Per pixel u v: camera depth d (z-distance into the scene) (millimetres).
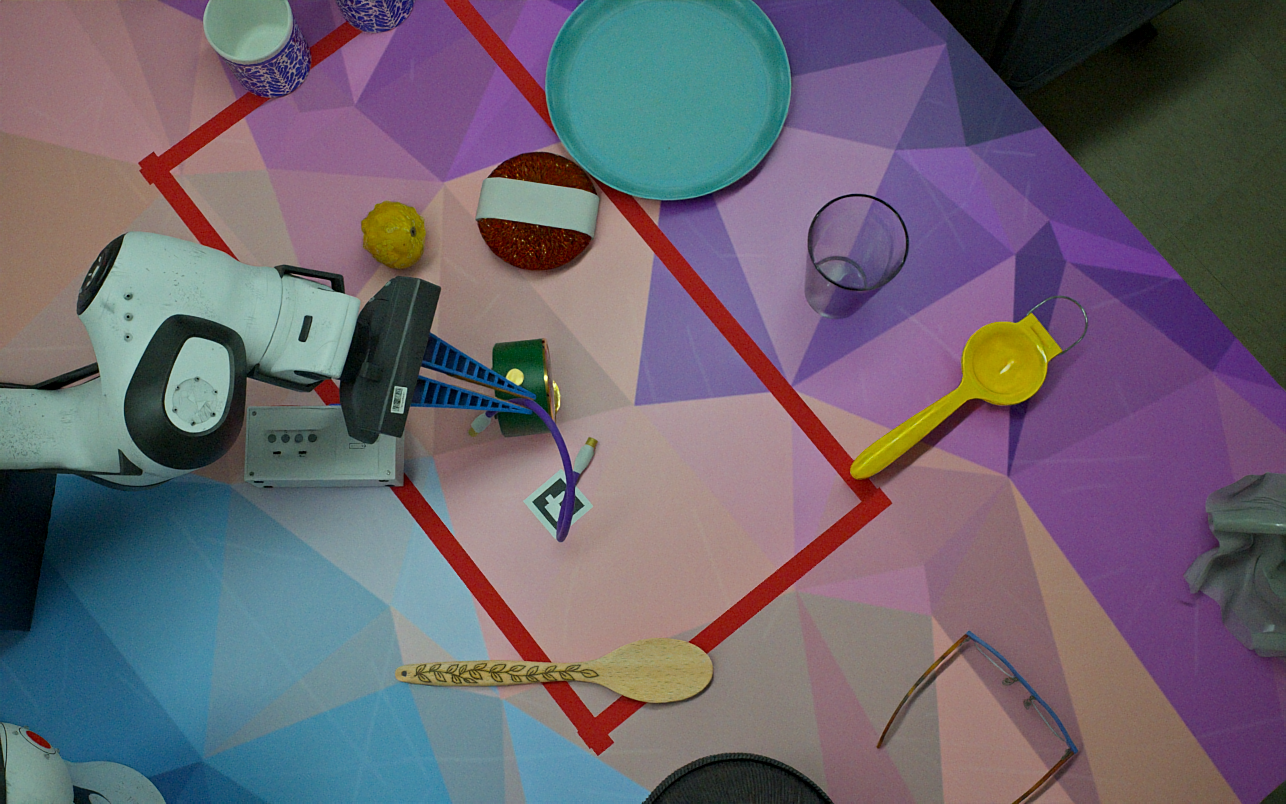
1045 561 1380
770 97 1461
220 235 1454
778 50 1453
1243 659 1361
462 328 1432
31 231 1458
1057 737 1351
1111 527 1385
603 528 1394
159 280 1076
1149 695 1356
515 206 1410
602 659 1359
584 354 1425
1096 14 1879
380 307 1196
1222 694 1355
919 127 1461
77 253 1453
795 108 1467
